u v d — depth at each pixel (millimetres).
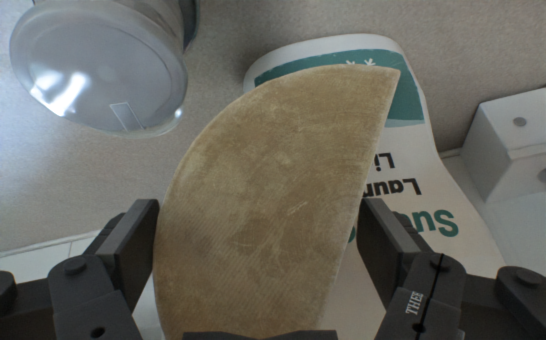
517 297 77
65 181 336
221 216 119
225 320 106
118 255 93
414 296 70
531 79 290
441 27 235
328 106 132
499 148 283
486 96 302
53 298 75
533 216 322
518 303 76
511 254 311
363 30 230
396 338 60
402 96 199
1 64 219
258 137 131
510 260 309
